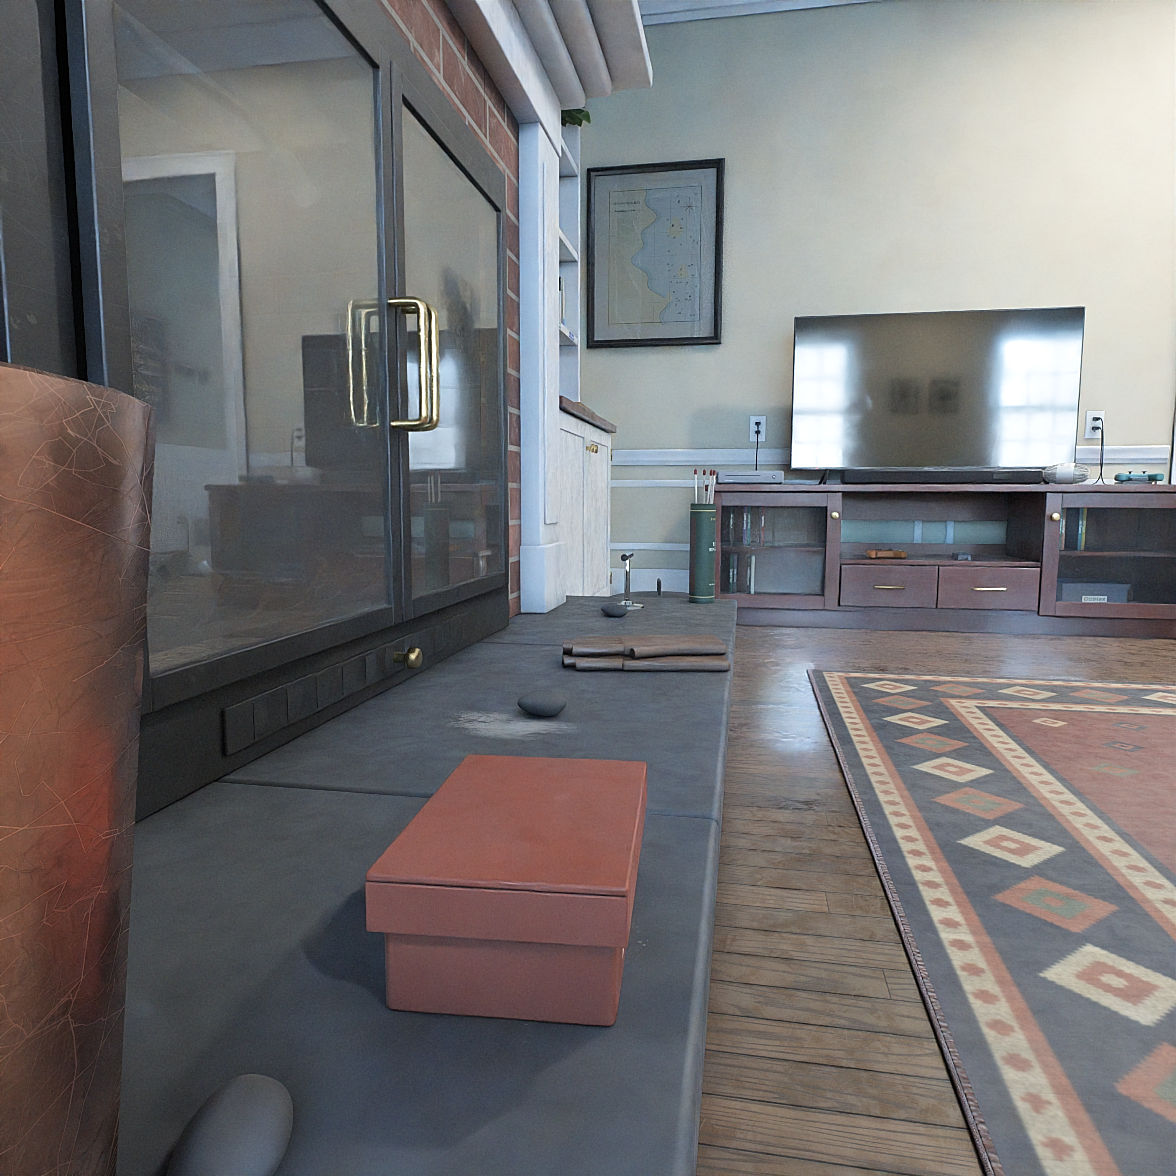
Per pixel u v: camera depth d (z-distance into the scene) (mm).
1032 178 3378
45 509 142
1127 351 3380
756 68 3530
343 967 380
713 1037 785
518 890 330
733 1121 679
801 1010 827
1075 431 3257
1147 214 3315
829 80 3481
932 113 3422
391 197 871
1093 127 3318
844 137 3494
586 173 3708
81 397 149
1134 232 3330
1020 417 3289
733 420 3701
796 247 3575
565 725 788
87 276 485
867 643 2942
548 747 718
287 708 714
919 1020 811
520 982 339
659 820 555
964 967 893
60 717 152
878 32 3428
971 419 3323
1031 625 3155
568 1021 338
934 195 3453
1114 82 3288
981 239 3437
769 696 2145
